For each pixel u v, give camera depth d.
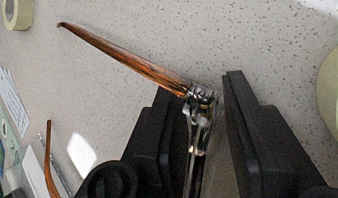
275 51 0.064
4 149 0.267
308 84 0.056
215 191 0.072
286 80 0.061
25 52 0.210
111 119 0.118
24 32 0.214
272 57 0.065
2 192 0.278
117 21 0.120
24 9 0.191
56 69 0.163
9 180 0.254
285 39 0.063
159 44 0.099
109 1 0.125
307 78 0.057
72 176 0.143
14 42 0.236
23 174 0.215
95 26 0.132
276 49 0.064
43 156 0.162
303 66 0.058
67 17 0.155
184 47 0.090
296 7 0.061
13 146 0.237
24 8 0.191
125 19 0.116
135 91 0.107
